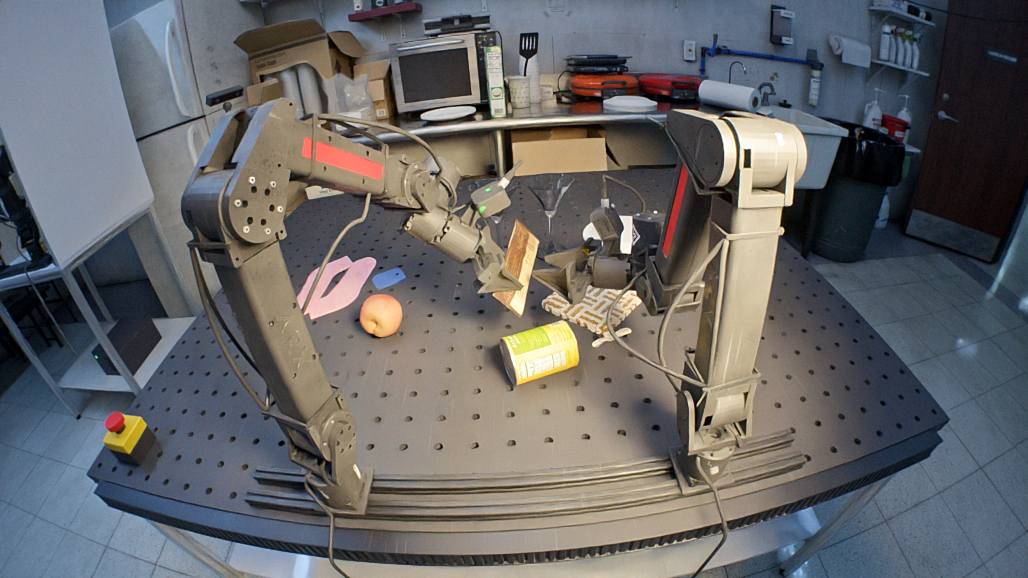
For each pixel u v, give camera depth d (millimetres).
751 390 382
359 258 1037
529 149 1586
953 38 1536
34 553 735
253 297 301
